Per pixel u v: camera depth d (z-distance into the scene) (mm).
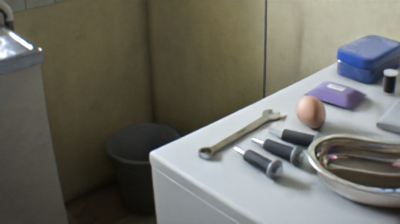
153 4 1883
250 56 1556
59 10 1662
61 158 1781
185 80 1838
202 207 609
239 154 669
